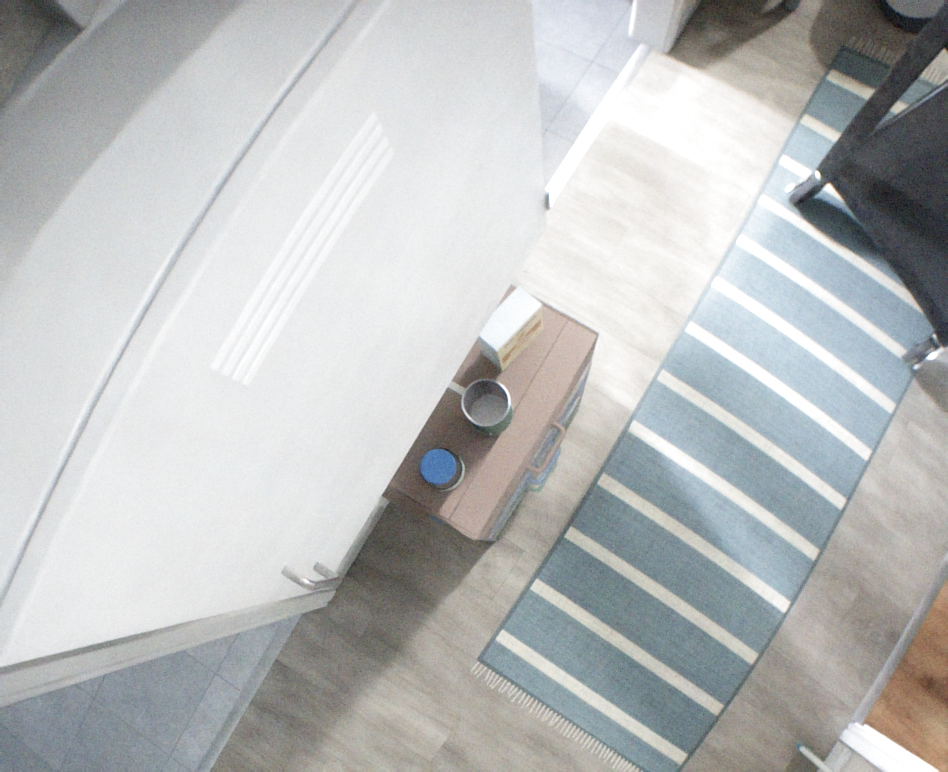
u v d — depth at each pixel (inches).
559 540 74.60
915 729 66.14
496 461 47.52
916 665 65.52
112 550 17.20
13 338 14.53
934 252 53.42
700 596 71.43
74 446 14.53
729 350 67.51
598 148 67.89
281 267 15.89
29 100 13.88
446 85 16.12
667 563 71.97
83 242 13.87
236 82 12.63
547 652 76.16
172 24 12.79
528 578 75.91
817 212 62.27
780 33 60.16
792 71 60.44
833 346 64.18
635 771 75.07
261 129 12.90
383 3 11.72
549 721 76.96
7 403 14.72
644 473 71.53
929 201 52.88
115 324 13.87
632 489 72.04
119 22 13.09
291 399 21.10
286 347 18.74
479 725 78.92
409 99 15.22
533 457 52.79
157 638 44.04
